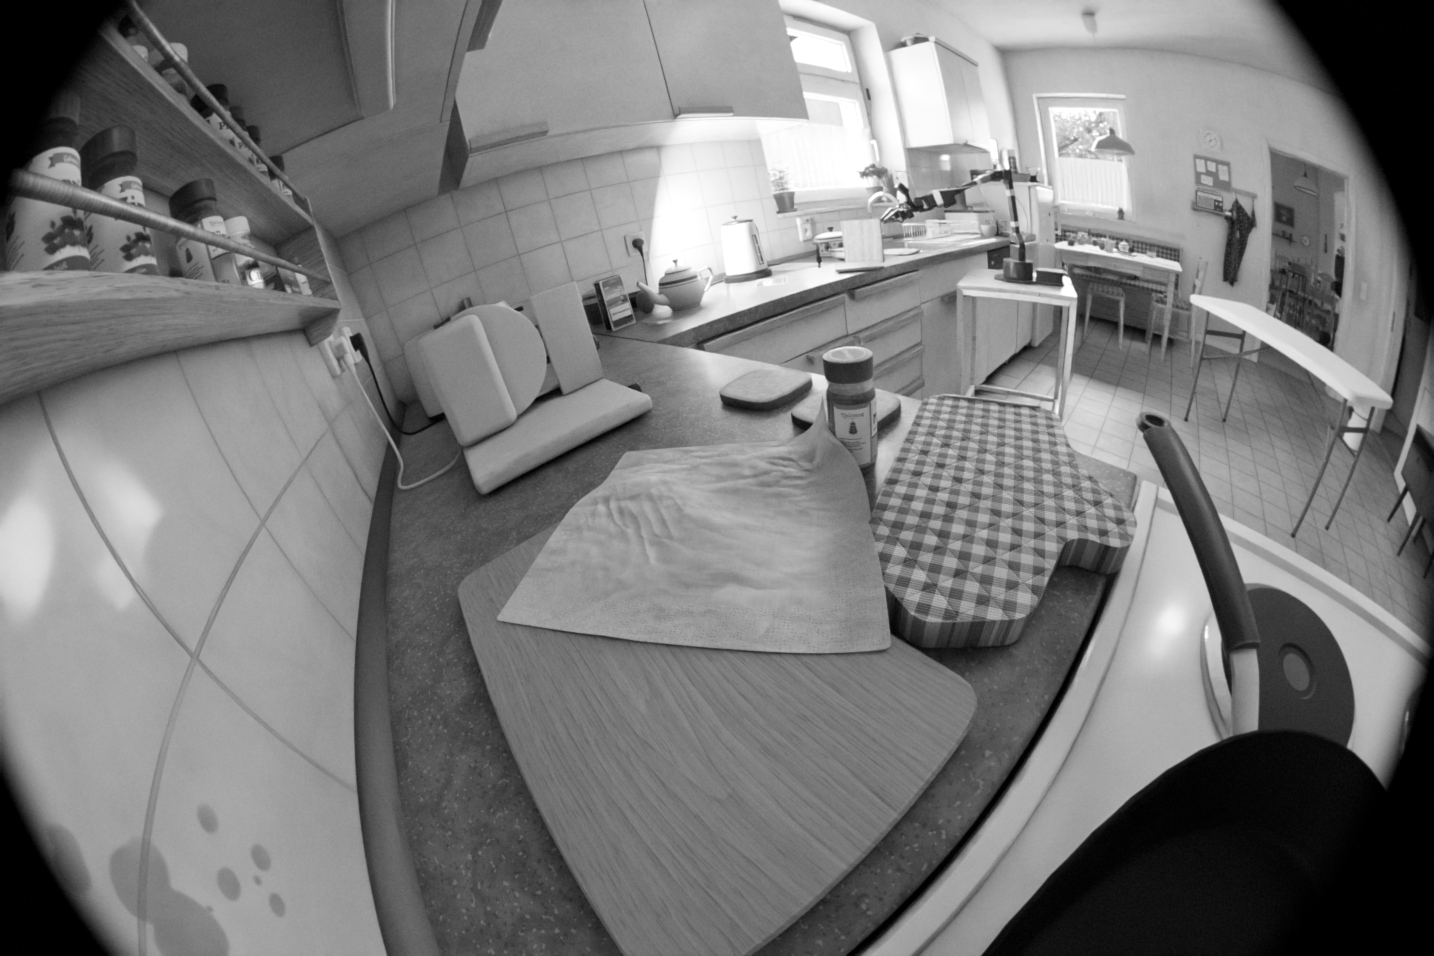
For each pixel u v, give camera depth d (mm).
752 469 410
